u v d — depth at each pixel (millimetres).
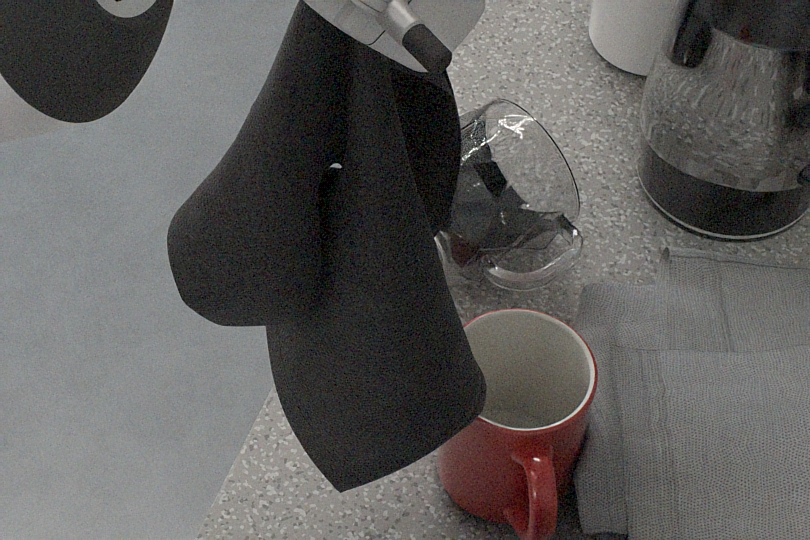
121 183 2403
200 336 2246
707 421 1029
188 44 2559
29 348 2242
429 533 1034
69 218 2369
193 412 2177
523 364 1042
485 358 1037
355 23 631
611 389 1048
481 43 1273
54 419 2177
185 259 882
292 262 871
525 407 1070
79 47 502
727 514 998
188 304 893
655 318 1094
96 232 2353
